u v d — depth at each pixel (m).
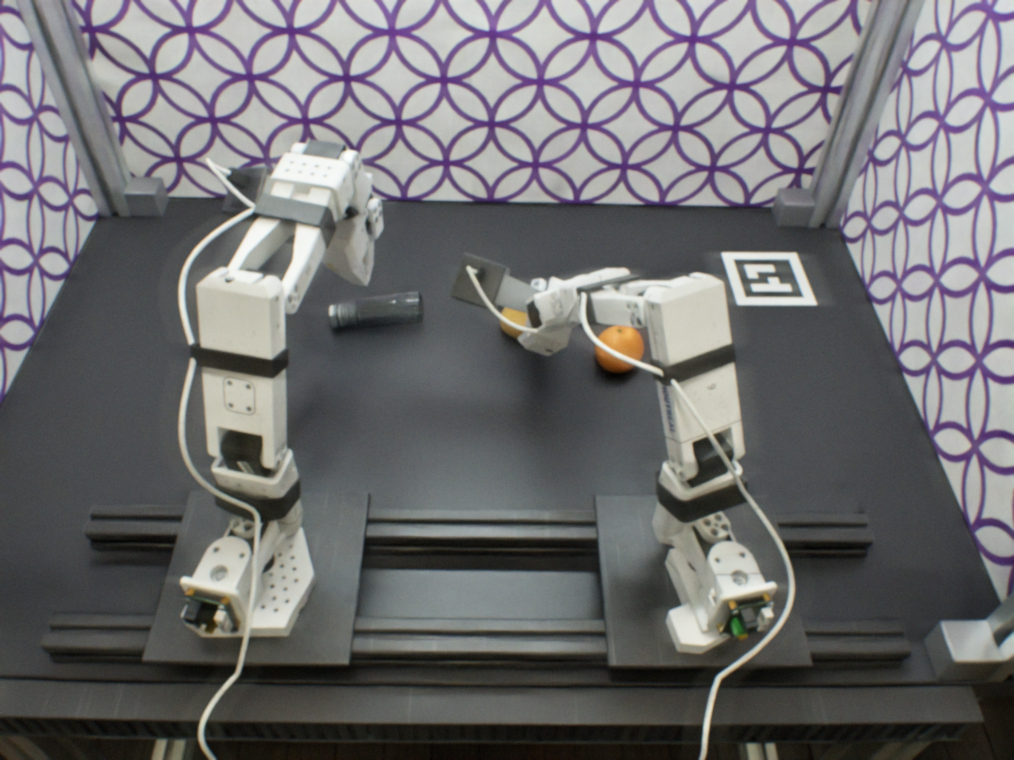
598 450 0.829
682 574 0.673
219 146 1.030
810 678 0.677
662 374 0.579
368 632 0.667
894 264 0.926
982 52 0.757
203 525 0.718
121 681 0.667
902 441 0.845
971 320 0.774
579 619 0.676
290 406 0.857
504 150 1.037
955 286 0.802
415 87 0.974
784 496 0.797
